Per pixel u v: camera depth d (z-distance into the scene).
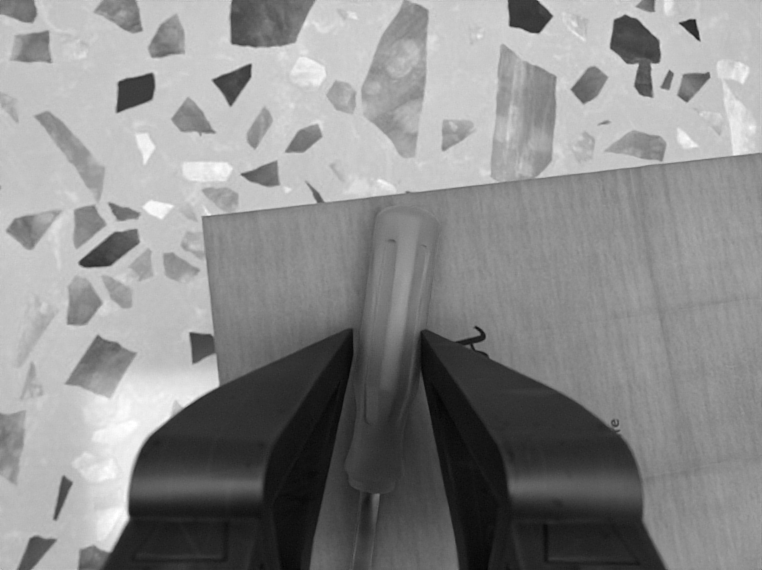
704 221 0.171
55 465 0.146
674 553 0.157
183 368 0.153
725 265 0.169
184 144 0.161
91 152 0.158
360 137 0.166
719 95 0.181
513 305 0.161
